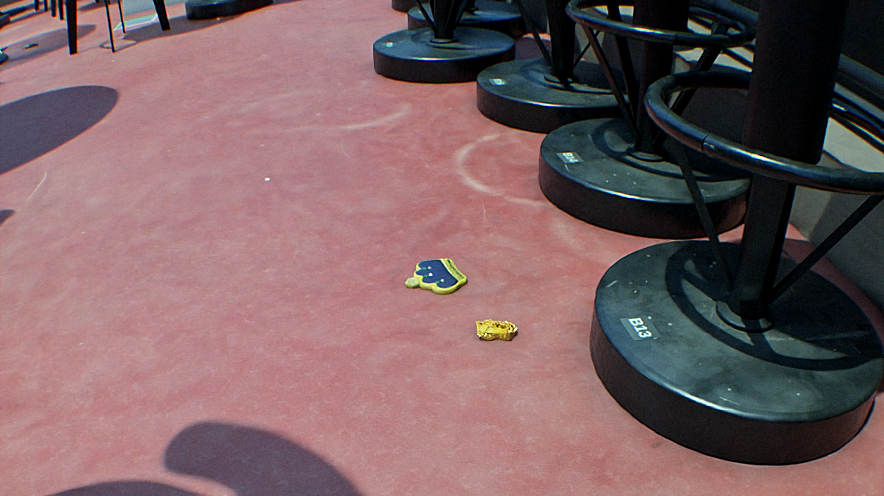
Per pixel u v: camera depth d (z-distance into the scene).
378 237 1.189
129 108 1.813
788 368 0.830
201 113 1.711
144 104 1.825
